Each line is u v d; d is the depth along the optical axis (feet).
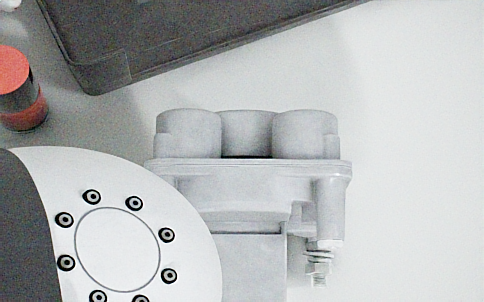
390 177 2.178
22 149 0.907
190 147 1.868
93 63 2.022
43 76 2.236
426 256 2.131
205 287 0.910
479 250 2.136
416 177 2.179
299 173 1.839
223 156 1.931
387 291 2.110
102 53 2.238
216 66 2.246
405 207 2.160
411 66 2.249
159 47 2.243
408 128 2.209
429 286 2.114
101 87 2.169
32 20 2.273
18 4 2.076
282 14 2.267
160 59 2.235
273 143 1.911
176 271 0.883
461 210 2.159
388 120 2.214
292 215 1.979
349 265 2.125
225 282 1.889
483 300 2.106
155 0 2.274
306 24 2.275
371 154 2.192
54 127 2.204
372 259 2.129
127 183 0.903
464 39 2.268
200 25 2.258
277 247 1.905
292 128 1.883
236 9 2.270
